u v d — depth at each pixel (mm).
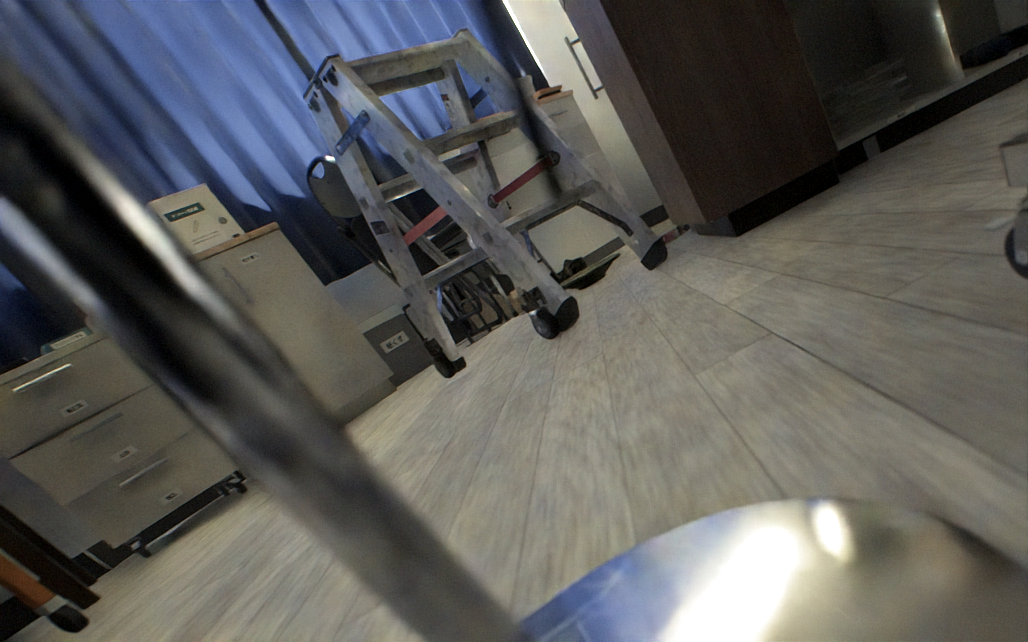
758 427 491
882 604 259
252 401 141
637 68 1291
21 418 1576
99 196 120
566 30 3210
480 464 802
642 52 1281
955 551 267
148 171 2107
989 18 1897
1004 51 1639
